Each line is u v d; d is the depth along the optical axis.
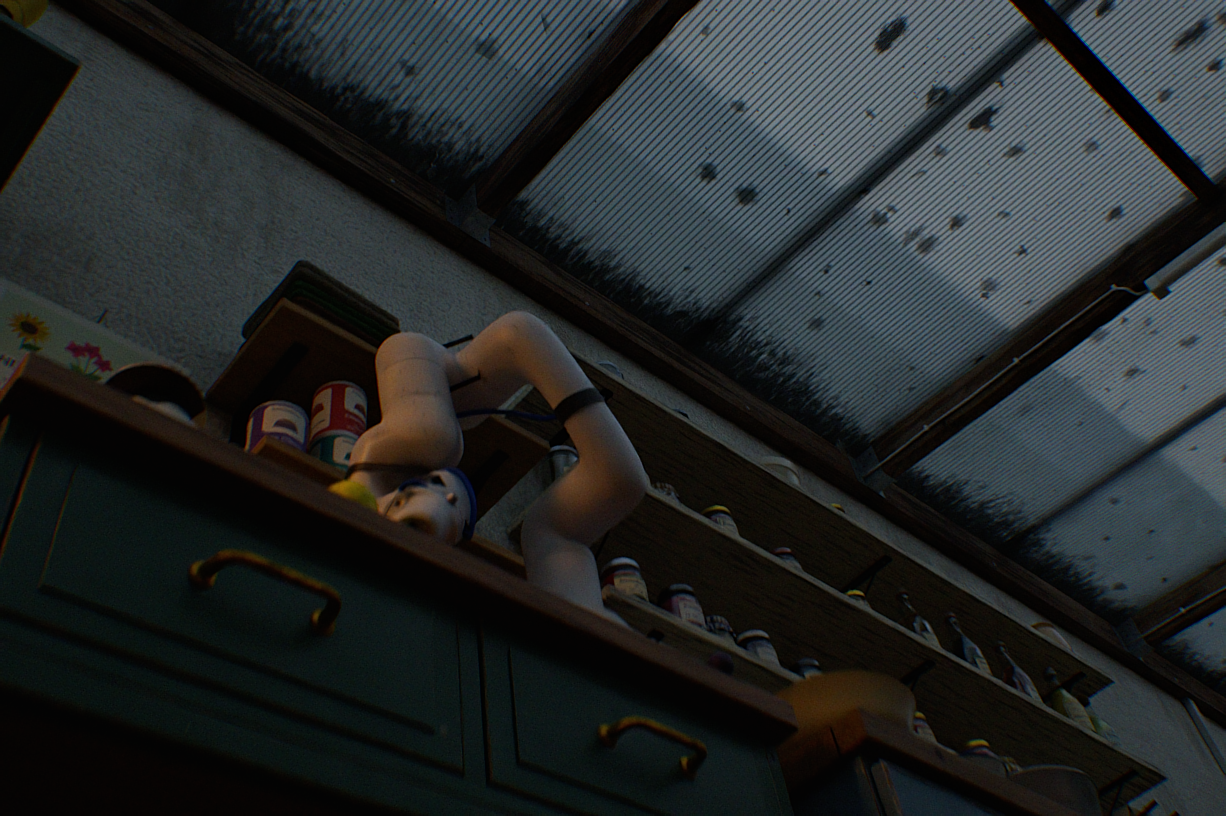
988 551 3.739
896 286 3.045
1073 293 3.106
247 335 1.863
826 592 2.297
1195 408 3.466
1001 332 3.188
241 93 2.370
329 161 2.488
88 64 2.150
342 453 1.600
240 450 0.948
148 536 0.860
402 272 2.440
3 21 1.565
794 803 1.327
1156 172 2.888
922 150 2.778
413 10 2.429
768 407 3.240
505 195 2.604
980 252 2.998
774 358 3.165
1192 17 2.618
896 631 2.407
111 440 0.888
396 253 2.475
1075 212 2.944
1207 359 3.335
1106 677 3.147
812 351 3.165
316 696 0.873
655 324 3.045
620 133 2.667
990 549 3.766
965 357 3.236
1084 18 2.593
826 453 3.315
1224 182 2.904
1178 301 3.178
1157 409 3.452
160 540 0.865
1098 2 2.571
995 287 3.080
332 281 1.838
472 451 1.901
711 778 1.137
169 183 2.079
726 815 1.114
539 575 1.319
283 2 2.390
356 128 2.591
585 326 2.853
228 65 2.408
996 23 2.580
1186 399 3.436
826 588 2.301
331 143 2.493
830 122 2.703
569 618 1.104
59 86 1.627
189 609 0.842
